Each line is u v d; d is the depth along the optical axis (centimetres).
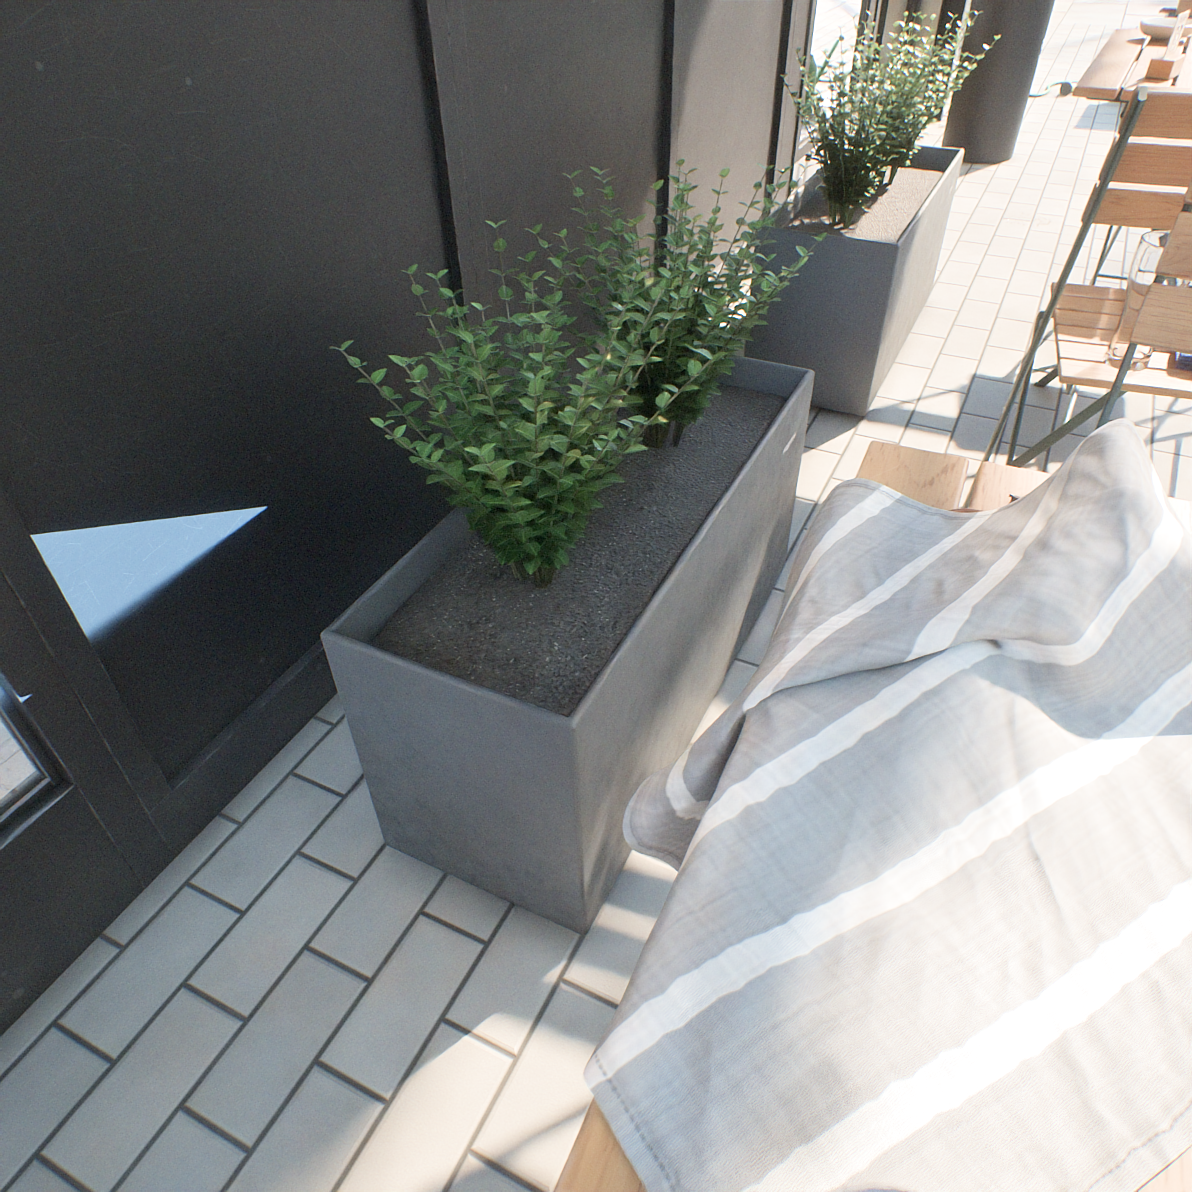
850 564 44.9
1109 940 30.0
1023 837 32.6
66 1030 99.6
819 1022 27.0
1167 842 32.9
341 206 112.7
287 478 117.7
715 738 40.6
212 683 115.9
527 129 145.4
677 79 187.5
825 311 188.0
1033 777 33.6
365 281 120.6
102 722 99.5
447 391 84.4
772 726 36.7
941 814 32.8
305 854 116.5
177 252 93.3
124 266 88.3
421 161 124.1
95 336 87.7
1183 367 119.0
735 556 119.5
